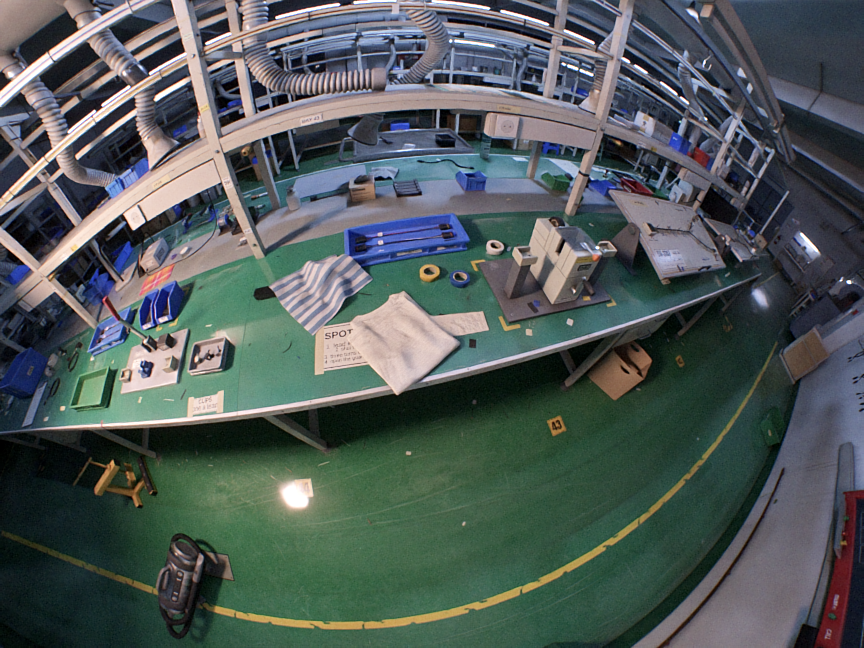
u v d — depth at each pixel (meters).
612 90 0.593
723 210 1.410
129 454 0.951
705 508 0.903
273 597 0.723
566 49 0.641
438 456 1.277
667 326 1.806
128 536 0.588
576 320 0.778
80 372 0.509
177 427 1.186
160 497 0.872
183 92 1.425
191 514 0.887
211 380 0.614
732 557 0.477
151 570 0.525
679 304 0.858
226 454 1.163
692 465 1.120
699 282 0.973
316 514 1.060
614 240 0.988
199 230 1.074
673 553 0.786
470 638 0.684
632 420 1.362
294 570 0.856
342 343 0.707
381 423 1.364
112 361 0.586
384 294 0.808
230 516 0.957
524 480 1.202
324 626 0.673
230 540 0.870
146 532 0.676
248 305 0.773
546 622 0.703
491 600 0.826
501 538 1.031
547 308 0.783
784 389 1.318
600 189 1.362
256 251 0.875
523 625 0.711
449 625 0.740
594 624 0.631
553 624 0.687
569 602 0.762
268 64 0.452
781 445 0.854
